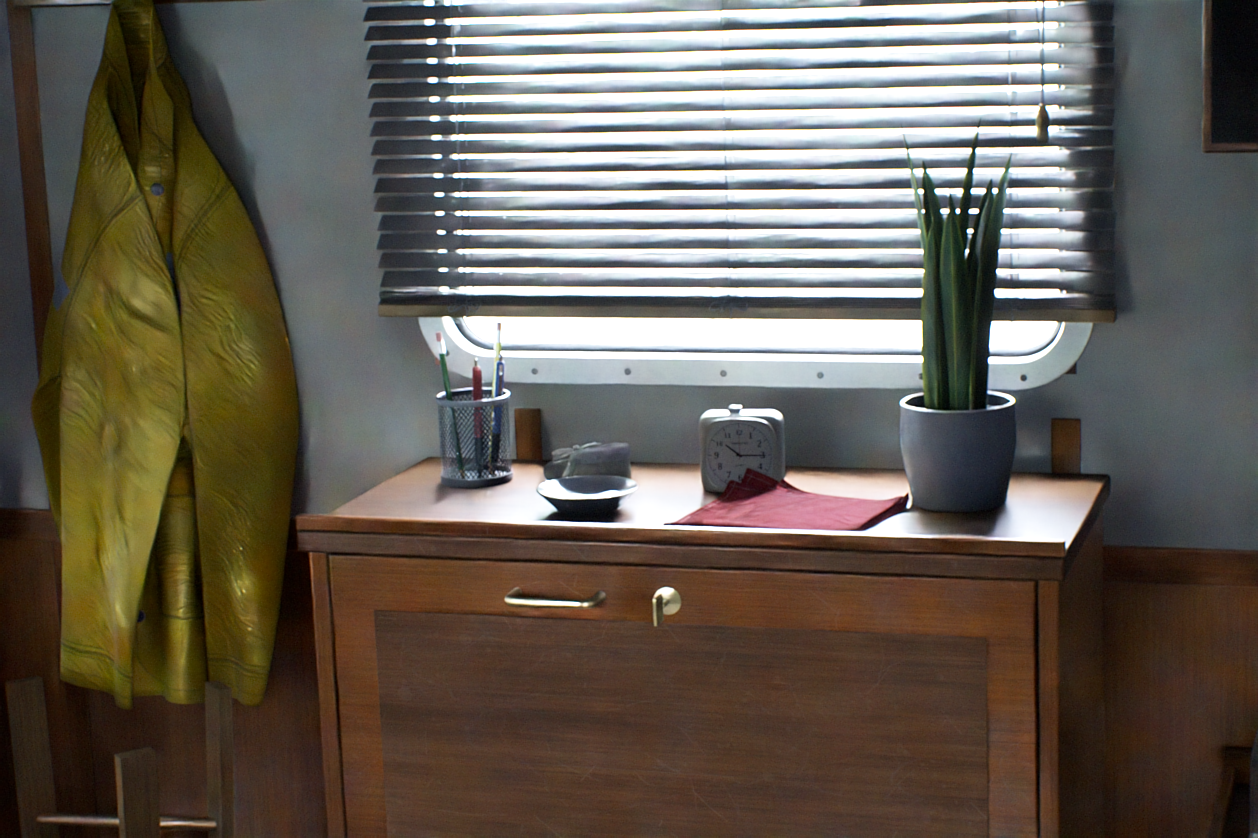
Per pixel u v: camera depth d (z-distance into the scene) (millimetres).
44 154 3075
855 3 2701
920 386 2805
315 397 3031
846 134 2746
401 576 2640
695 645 2555
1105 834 2846
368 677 2674
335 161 2964
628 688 2586
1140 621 2787
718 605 2542
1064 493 2679
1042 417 2775
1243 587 2746
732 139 2776
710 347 2897
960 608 2468
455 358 2963
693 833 2596
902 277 2752
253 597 3005
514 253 2885
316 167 2973
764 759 2557
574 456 2789
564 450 2810
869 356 2838
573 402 2935
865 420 2835
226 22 2971
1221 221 2678
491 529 2586
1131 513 2767
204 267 2962
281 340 3015
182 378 2975
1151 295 2715
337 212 2976
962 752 2494
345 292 2993
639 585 2563
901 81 2706
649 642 2570
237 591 3009
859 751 2525
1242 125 2502
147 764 2724
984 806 2498
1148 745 2812
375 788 2698
